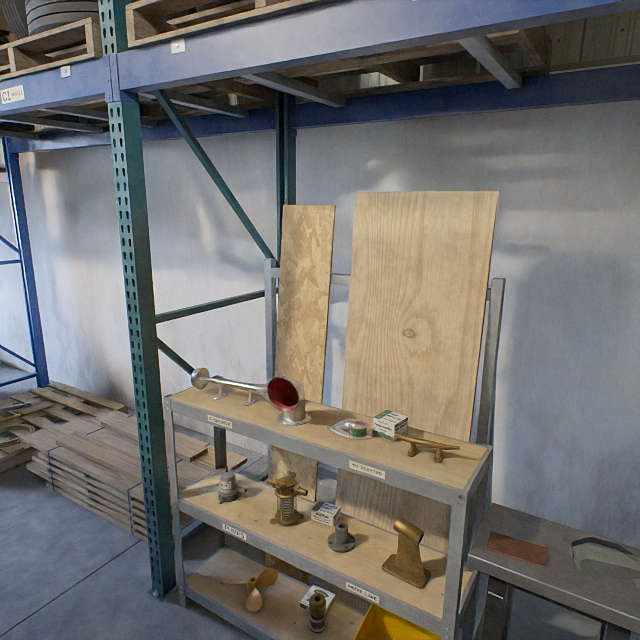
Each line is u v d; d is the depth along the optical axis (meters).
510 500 2.527
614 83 1.740
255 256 3.105
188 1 1.476
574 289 2.166
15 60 1.941
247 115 2.625
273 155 2.874
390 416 1.619
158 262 3.613
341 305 2.835
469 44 1.394
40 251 4.447
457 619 1.422
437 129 2.341
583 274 2.135
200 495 2.029
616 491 2.244
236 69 1.400
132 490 2.536
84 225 4.008
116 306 4.001
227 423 1.741
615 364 2.140
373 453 1.499
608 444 2.221
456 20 1.063
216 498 2.010
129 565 2.384
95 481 2.702
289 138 2.514
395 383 1.905
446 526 1.862
